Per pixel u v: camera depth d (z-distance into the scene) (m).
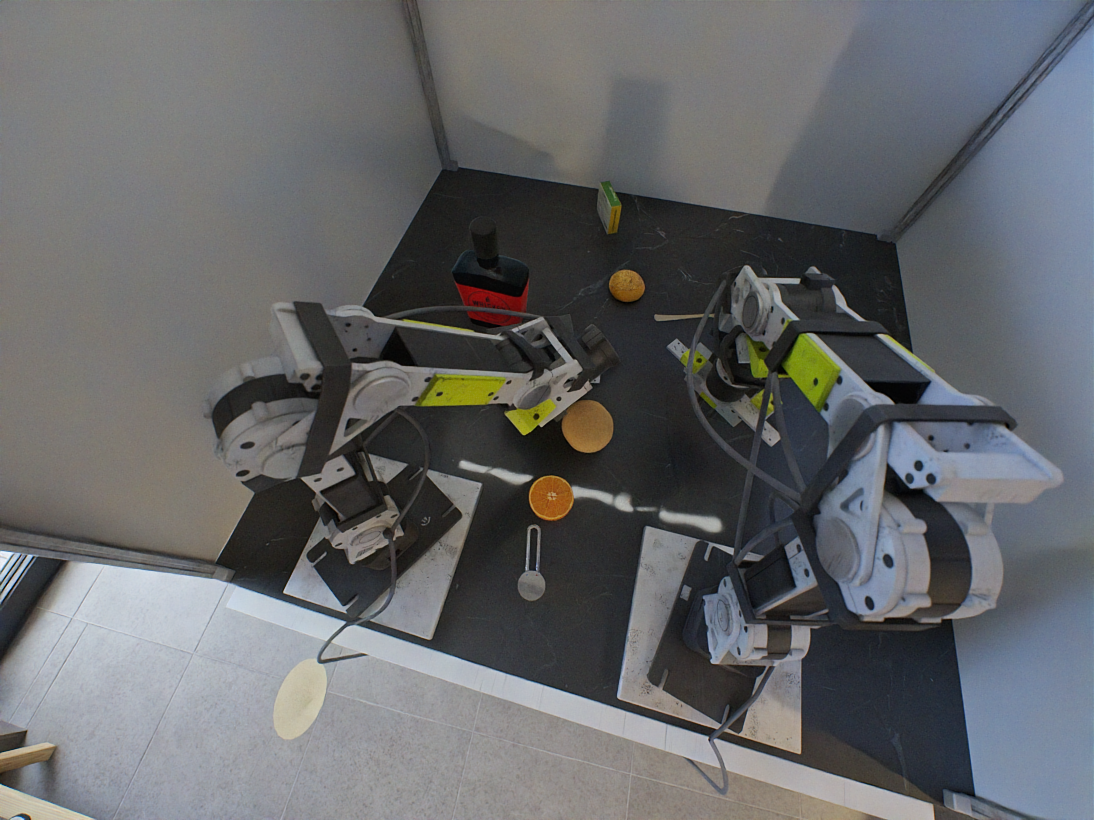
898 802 0.520
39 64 0.352
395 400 0.328
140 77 0.424
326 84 0.660
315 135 0.663
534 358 0.437
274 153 0.598
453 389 0.370
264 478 0.330
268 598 0.639
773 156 0.875
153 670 1.282
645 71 0.804
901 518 0.257
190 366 0.549
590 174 1.017
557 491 0.672
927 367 0.302
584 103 0.882
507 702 1.234
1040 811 0.449
